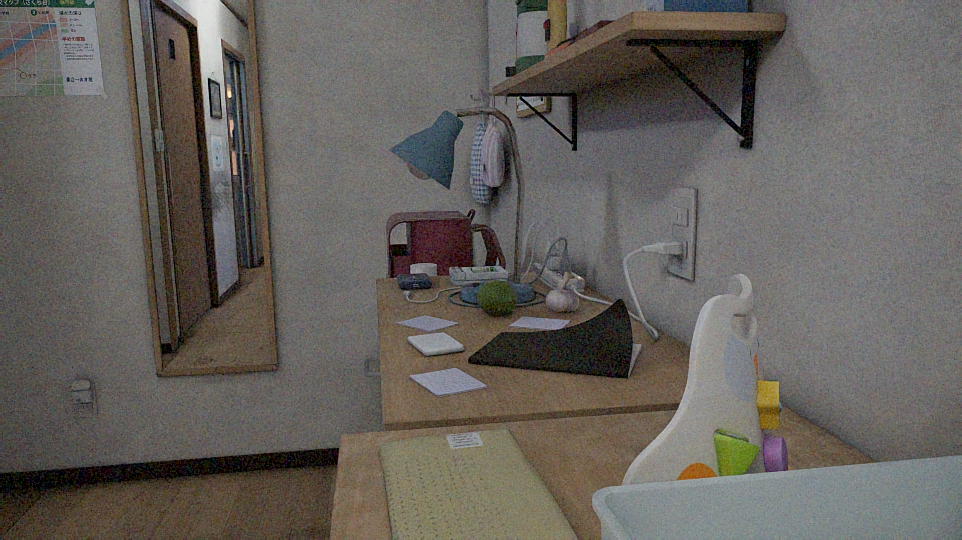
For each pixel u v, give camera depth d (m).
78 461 2.561
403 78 2.512
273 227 2.529
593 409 0.764
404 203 2.588
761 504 0.433
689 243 0.967
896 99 0.587
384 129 2.532
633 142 1.176
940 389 0.553
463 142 2.584
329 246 2.571
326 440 2.693
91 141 2.388
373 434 0.697
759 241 0.804
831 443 0.661
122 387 2.541
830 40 0.667
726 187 0.874
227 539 2.186
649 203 1.119
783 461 0.520
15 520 2.313
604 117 1.315
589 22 1.381
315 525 2.261
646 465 0.484
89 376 2.517
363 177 2.549
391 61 2.496
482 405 0.773
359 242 2.586
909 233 0.579
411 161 1.215
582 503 0.555
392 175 2.564
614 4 1.239
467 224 1.775
